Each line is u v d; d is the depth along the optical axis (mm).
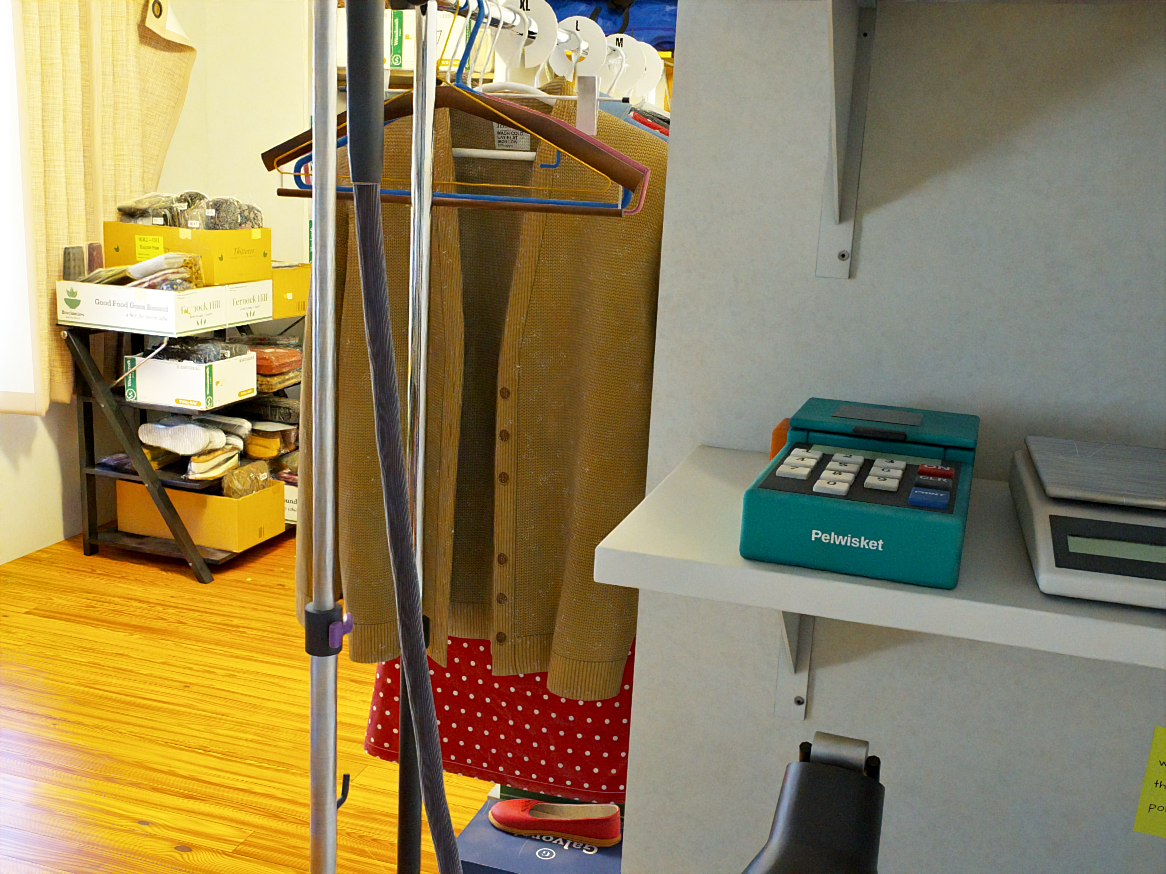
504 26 1430
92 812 2646
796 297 792
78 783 2761
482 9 1312
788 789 577
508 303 1501
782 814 571
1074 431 758
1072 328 746
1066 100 721
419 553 1365
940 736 824
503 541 1563
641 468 1501
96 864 2458
